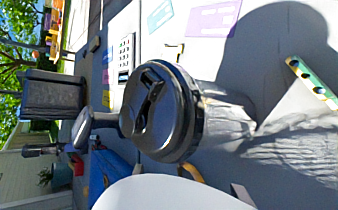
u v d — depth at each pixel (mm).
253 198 190
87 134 391
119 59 508
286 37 180
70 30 5398
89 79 842
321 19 159
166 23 359
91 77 815
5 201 2608
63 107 731
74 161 831
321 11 159
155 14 397
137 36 464
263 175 185
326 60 153
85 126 379
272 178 178
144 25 437
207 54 263
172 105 115
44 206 2679
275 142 179
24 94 670
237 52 223
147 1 437
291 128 169
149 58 401
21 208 2518
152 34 401
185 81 119
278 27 187
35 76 705
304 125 161
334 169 143
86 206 2264
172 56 323
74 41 4508
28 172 3565
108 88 609
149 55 402
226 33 238
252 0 214
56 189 3061
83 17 3797
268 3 198
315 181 151
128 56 466
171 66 133
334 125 145
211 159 239
